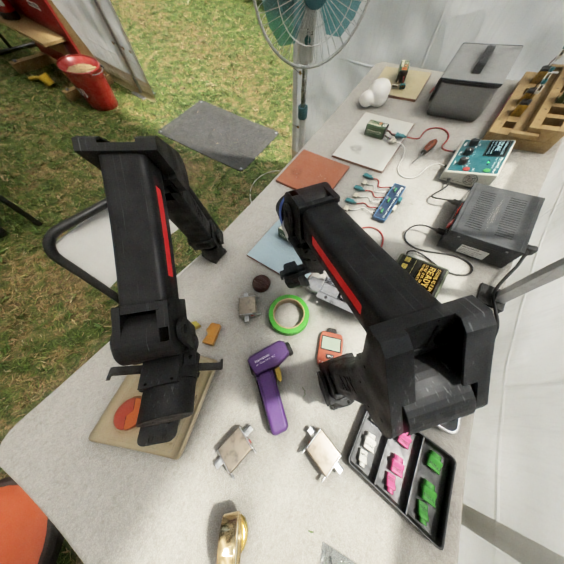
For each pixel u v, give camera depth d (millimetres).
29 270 1614
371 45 1350
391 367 185
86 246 793
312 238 317
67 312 1476
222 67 2871
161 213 343
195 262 752
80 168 2068
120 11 3333
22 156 2109
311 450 498
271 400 532
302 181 915
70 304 1487
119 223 316
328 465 488
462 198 824
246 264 746
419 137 1006
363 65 1415
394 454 511
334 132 1068
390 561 462
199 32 3210
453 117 1065
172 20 3316
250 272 732
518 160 937
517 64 1180
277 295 692
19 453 544
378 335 185
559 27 1093
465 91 1000
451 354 243
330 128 1082
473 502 583
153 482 508
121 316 303
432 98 1057
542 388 552
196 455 523
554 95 984
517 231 698
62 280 1577
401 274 230
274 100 2585
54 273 1602
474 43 1090
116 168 323
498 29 1146
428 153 981
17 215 1824
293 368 595
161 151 338
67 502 506
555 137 908
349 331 639
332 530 475
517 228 703
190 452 525
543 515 463
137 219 318
